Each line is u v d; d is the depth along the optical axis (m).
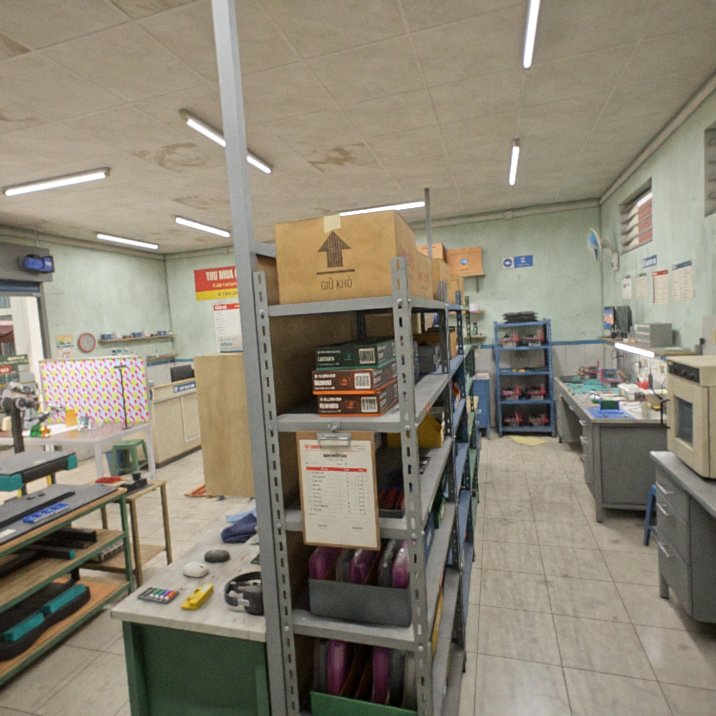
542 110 3.384
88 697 2.241
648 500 3.236
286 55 2.482
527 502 4.124
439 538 1.842
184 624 1.497
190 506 4.563
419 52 2.537
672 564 2.455
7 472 3.048
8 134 3.217
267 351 1.323
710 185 3.214
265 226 6.607
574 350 6.487
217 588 1.666
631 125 3.797
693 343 3.503
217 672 1.551
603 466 3.647
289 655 1.429
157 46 2.339
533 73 2.849
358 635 1.321
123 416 5.182
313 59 2.532
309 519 1.305
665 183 3.926
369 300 1.224
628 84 3.086
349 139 3.666
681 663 2.208
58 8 2.039
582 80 2.983
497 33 2.418
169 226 6.233
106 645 2.603
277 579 1.387
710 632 2.400
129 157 3.751
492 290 6.737
